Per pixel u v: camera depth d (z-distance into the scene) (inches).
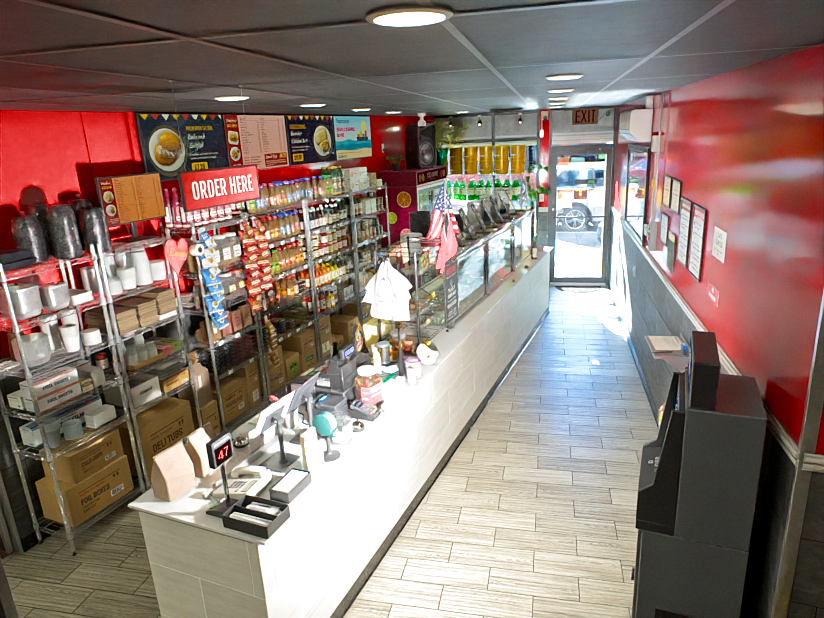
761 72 106.10
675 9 51.72
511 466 176.01
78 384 145.23
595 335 281.61
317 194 241.87
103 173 161.35
